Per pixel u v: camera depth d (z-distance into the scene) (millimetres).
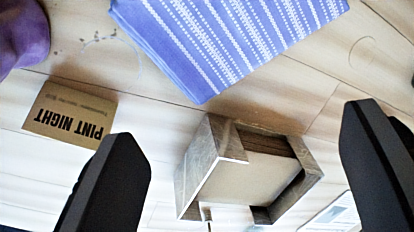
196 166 322
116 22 229
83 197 53
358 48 307
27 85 269
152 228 513
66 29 239
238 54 279
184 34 255
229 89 320
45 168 358
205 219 477
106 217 55
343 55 311
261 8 248
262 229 596
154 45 248
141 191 74
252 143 344
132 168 71
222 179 351
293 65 311
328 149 433
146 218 482
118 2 211
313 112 368
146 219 485
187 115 336
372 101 52
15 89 268
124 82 291
